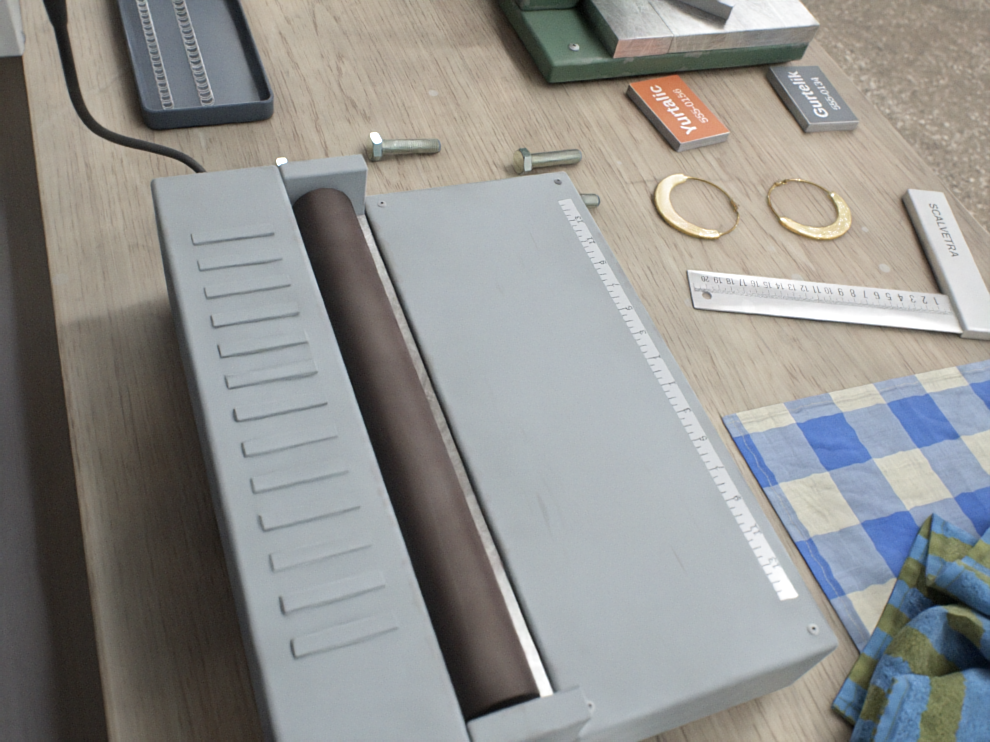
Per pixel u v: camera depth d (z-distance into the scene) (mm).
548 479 497
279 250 516
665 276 708
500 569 464
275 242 521
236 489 425
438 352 537
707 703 461
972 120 2556
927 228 779
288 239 524
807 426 639
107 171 678
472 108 795
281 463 437
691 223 751
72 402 557
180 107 730
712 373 656
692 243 736
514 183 639
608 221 736
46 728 467
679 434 530
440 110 786
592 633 448
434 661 391
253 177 550
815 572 569
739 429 628
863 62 2648
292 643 384
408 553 439
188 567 507
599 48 829
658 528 490
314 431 448
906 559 583
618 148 795
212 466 435
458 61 833
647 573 473
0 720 373
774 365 671
